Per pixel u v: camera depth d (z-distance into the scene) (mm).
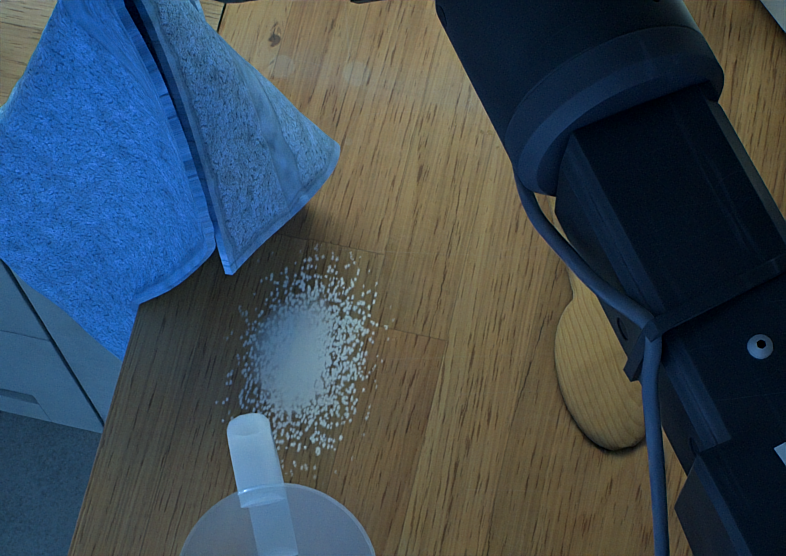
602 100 378
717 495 354
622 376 803
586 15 381
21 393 1550
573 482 801
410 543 794
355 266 832
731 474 355
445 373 816
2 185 775
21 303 1241
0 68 864
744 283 367
